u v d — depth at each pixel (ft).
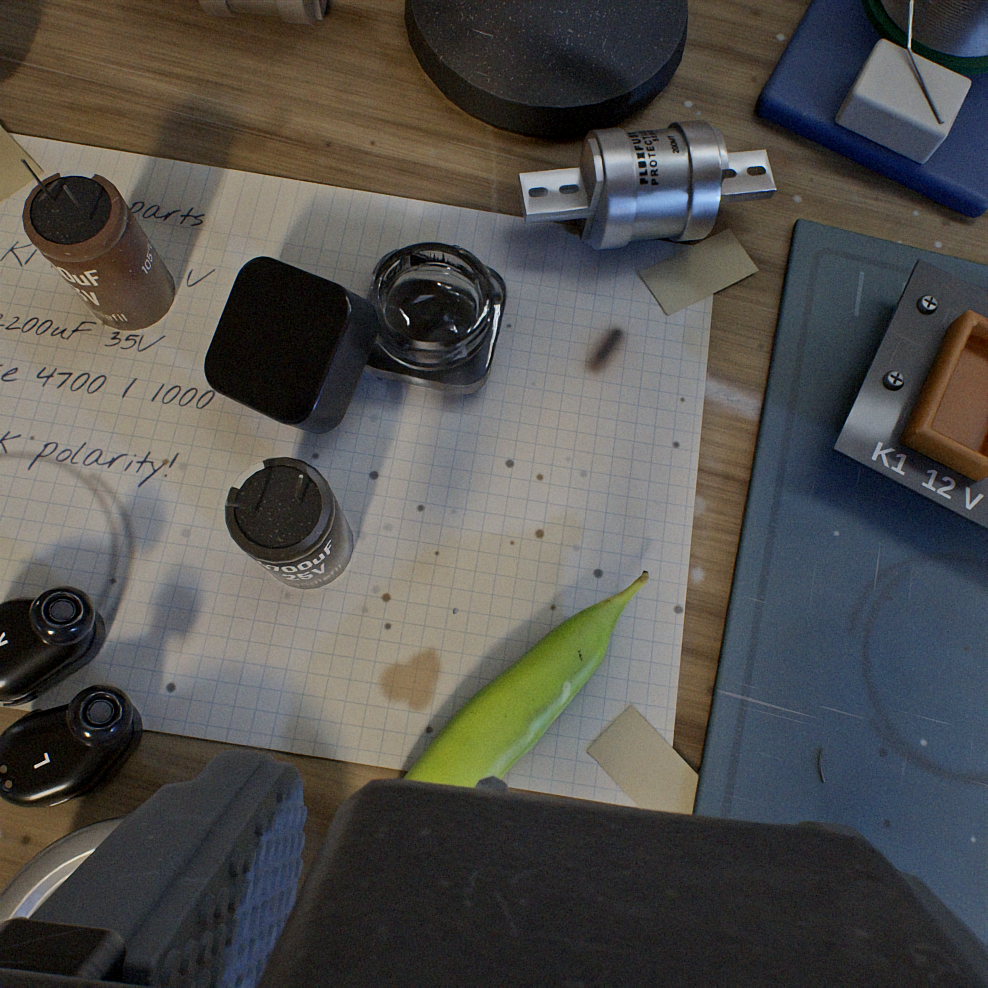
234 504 0.491
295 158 0.733
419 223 0.719
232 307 0.623
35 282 0.685
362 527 0.645
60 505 0.637
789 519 0.658
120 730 0.534
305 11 0.724
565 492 0.661
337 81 0.756
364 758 0.600
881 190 0.756
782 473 0.668
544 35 0.710
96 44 0.753
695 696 0.627
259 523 0.526
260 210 0.714
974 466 0.613
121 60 0.750
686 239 0.694
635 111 0.747
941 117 0.696
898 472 0.629
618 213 0.649
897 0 0.749
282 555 0.521
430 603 0.632
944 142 0.742
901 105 0.702
